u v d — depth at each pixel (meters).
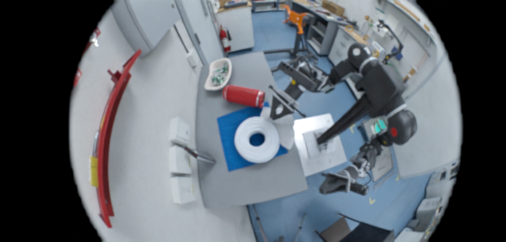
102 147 0.054
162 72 0.316
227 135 0.516
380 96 0.262
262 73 0.642
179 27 0.391
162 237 0.145
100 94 0.066
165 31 0.221
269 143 0.442
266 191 0.431
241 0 1.249
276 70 1.698
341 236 0.835
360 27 1.199
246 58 0.700
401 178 1.032
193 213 0.333
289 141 0.489
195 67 0.633
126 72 0.104
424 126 0.596
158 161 0.259
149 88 0.251
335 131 0.647
